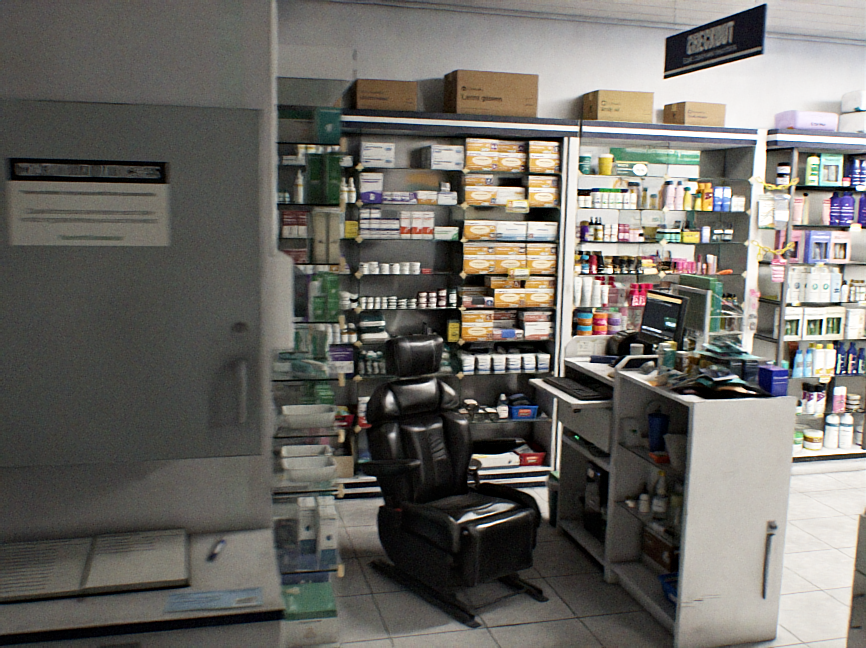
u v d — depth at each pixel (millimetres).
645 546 3976
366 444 5378
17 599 1773
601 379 4047
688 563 3351
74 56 1949
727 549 3388
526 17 5279
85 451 1783
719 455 3319
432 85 5192
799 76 5807
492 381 5531
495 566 3672
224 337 1823
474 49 5226
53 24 1929
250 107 2060
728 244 5716
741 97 5719
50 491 2066
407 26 5106
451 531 3570
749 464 3359
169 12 1986
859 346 6217
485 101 4968
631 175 5270
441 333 5400
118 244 1744
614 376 3968
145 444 1812
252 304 1828
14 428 1742
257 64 2051
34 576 1861
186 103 2023
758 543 3421
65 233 1716
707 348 3675
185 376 1814
